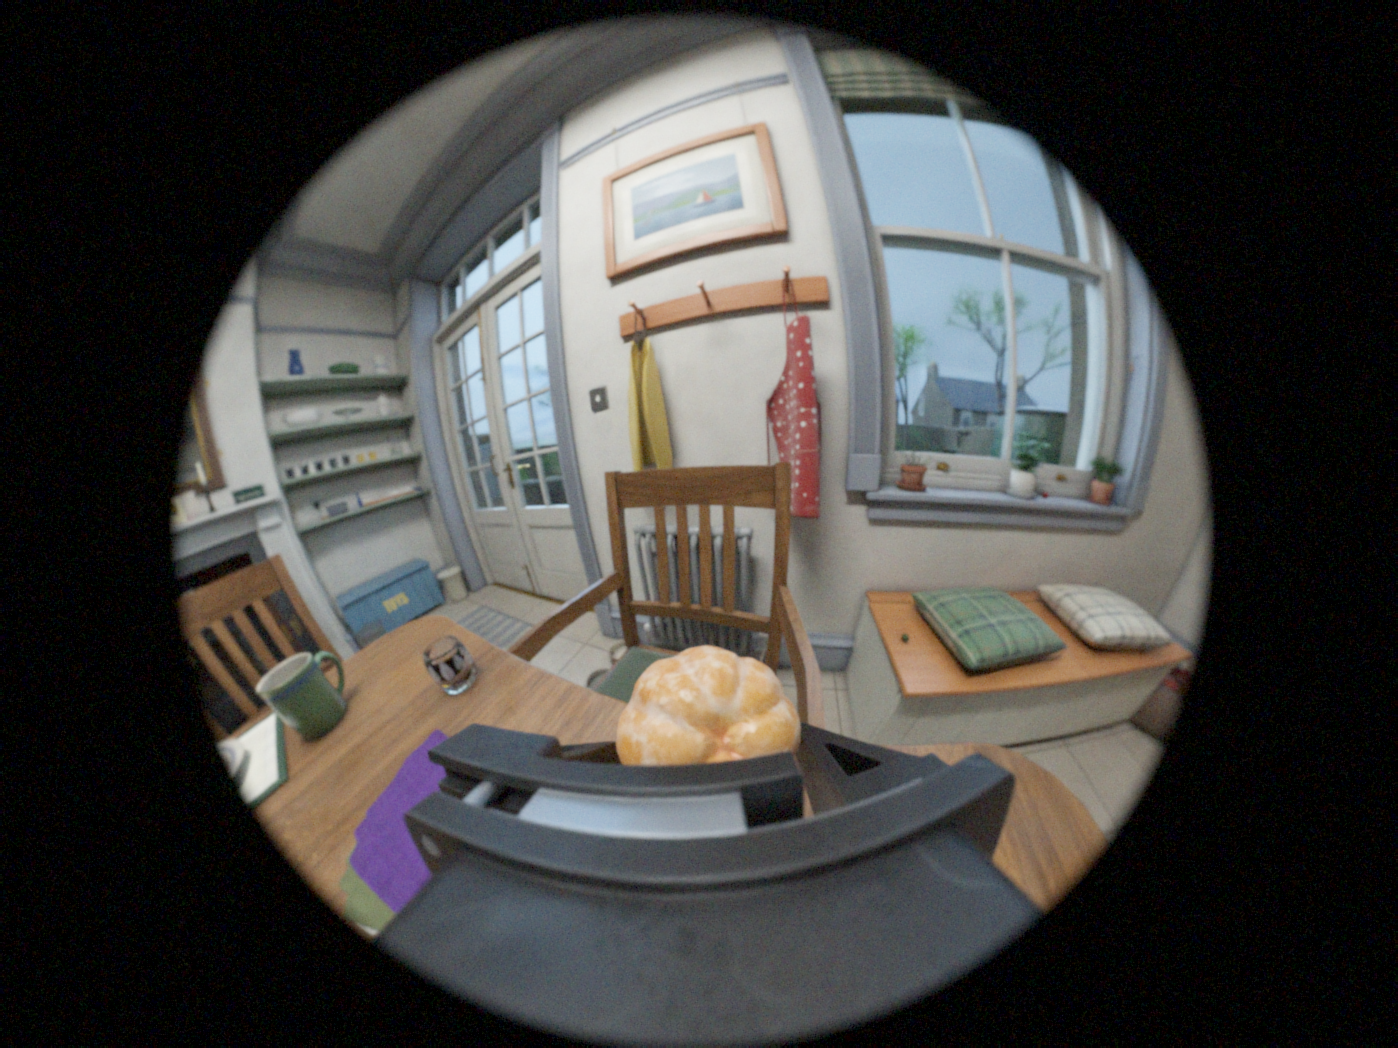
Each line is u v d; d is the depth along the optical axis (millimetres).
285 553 625
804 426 617
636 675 611
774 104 288
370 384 1144
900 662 543
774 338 685
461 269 1088
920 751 150
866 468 715
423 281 1059
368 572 1331
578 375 929
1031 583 608
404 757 145
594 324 829
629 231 633
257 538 474
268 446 505
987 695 408
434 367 1376
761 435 814
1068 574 523
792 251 551
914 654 553
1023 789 79
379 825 73
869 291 519
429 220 734
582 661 1225
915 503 703
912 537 754
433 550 1921
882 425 675
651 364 742
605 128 432
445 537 1857
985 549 660
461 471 1718
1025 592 620
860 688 776
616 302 773
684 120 382
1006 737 418
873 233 508
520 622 1532
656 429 782
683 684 72
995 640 412
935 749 146
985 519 621
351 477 1177
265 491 495
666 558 674
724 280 651
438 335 1256
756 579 1009
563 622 539
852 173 365
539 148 504
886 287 580
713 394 812
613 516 663
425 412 1407
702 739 62
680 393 843
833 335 625
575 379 940
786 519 526
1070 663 311
